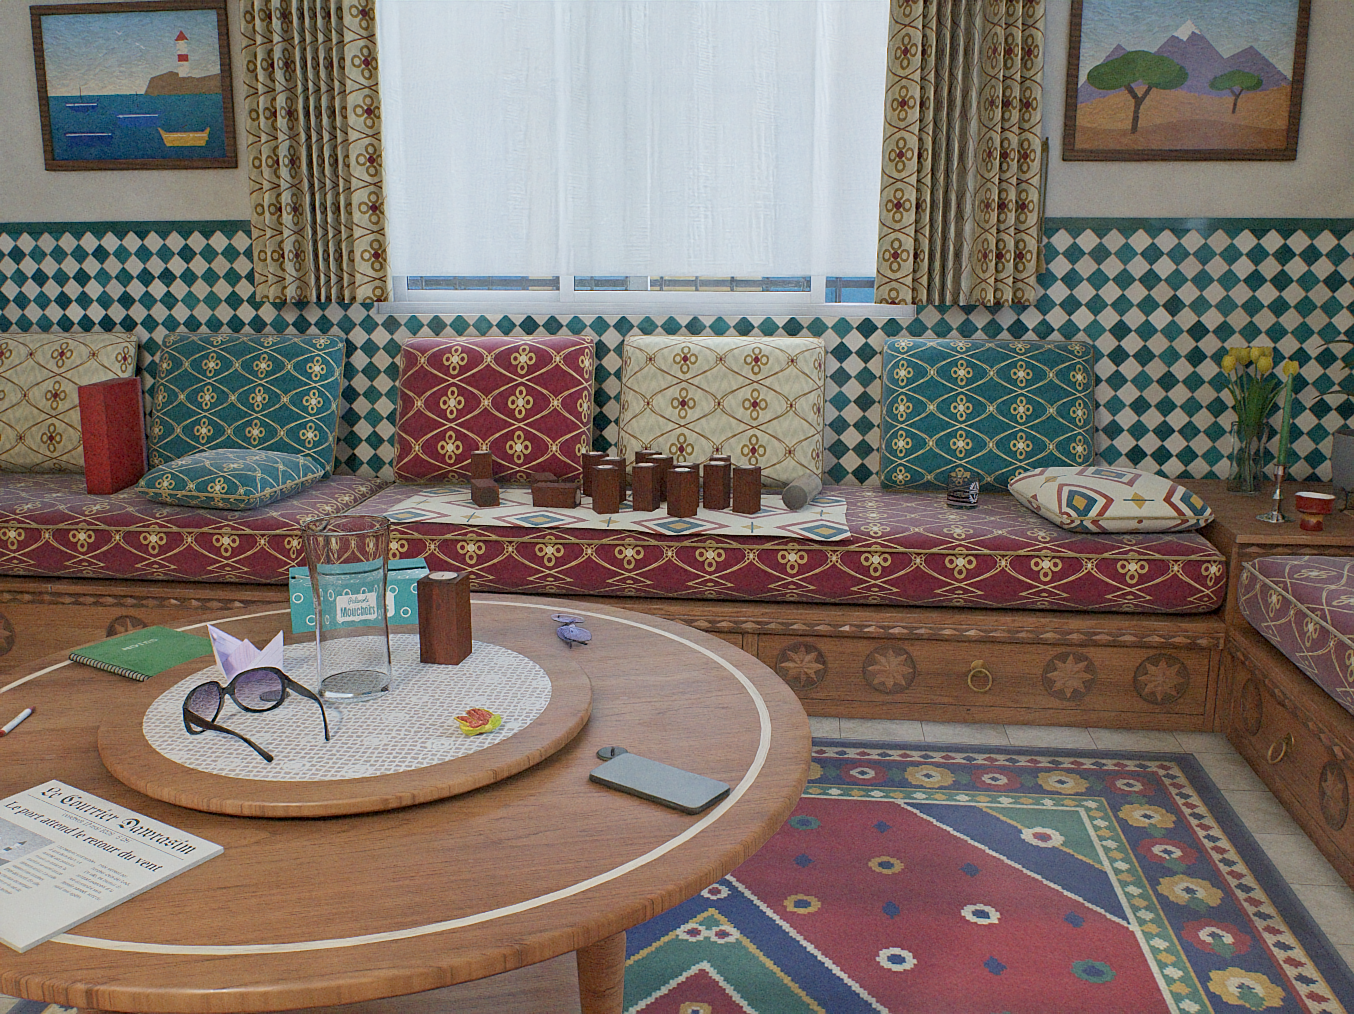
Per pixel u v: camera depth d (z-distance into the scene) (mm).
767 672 1694
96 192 3639
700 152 3368
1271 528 2833
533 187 3420
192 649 1752
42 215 3674
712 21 3273
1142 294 3350
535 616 1950
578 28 3324
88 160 3604
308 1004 980
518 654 1678
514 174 3439
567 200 3454
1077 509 2831
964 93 3148
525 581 3016
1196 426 3408
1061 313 3387
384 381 3659
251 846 1201
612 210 3437
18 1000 1864
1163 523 2857
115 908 1086
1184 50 3198
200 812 1273
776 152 3320
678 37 3317
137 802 1295
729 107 3324
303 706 1488
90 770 1373
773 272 3389
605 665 1722
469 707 1486
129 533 3116
